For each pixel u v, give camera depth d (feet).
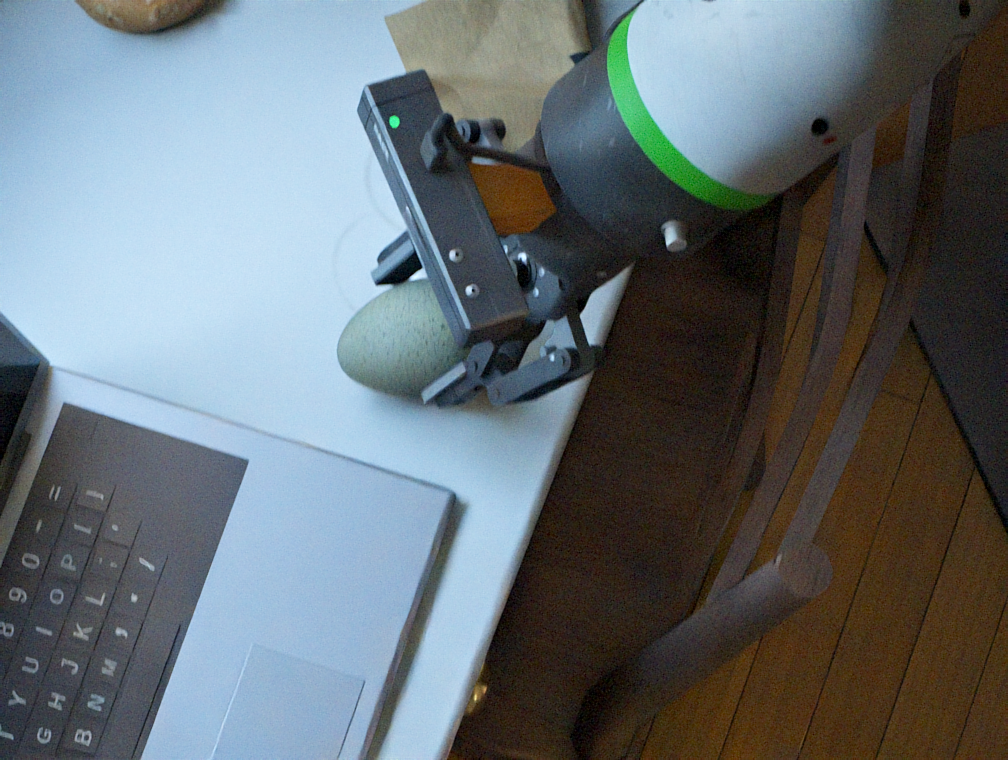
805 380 4.749
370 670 4.577
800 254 7.364
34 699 4.567
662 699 4.940
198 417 4.666
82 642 4.586
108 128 4.813
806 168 3.948
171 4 4.775
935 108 4.305
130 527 4.625
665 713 7.115
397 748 4.587
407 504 4.633
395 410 4.704
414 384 4.578
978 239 7.328
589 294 4.310
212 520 4.629
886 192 7.356
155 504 4.636
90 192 4.788
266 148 4.802
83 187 4.790
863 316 7.328
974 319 7.282
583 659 5.627
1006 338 7.271
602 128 3.984
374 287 4.749
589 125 4.002
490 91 4.695
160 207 4.782
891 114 7.446
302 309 4.742
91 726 4.558
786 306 5.195
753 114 3.822
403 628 4.591
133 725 4.557
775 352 5.176
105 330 4.737
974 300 7.293
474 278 3.991
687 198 3.989
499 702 5.610
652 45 3.885
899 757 7.088
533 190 4.125
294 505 4.634
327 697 4.567
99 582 4.606
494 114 4.666
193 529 4.626
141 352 4.728
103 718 4.560
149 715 4.564
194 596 4.603
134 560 4.613
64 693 4.569
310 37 4.845
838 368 7.299
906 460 7.247
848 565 7.191
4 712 4.566
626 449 5.715
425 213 4.003
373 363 4.566
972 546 7.199
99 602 4.599
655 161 3.946
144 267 4.759
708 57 3.808
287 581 4.608
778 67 3.750
